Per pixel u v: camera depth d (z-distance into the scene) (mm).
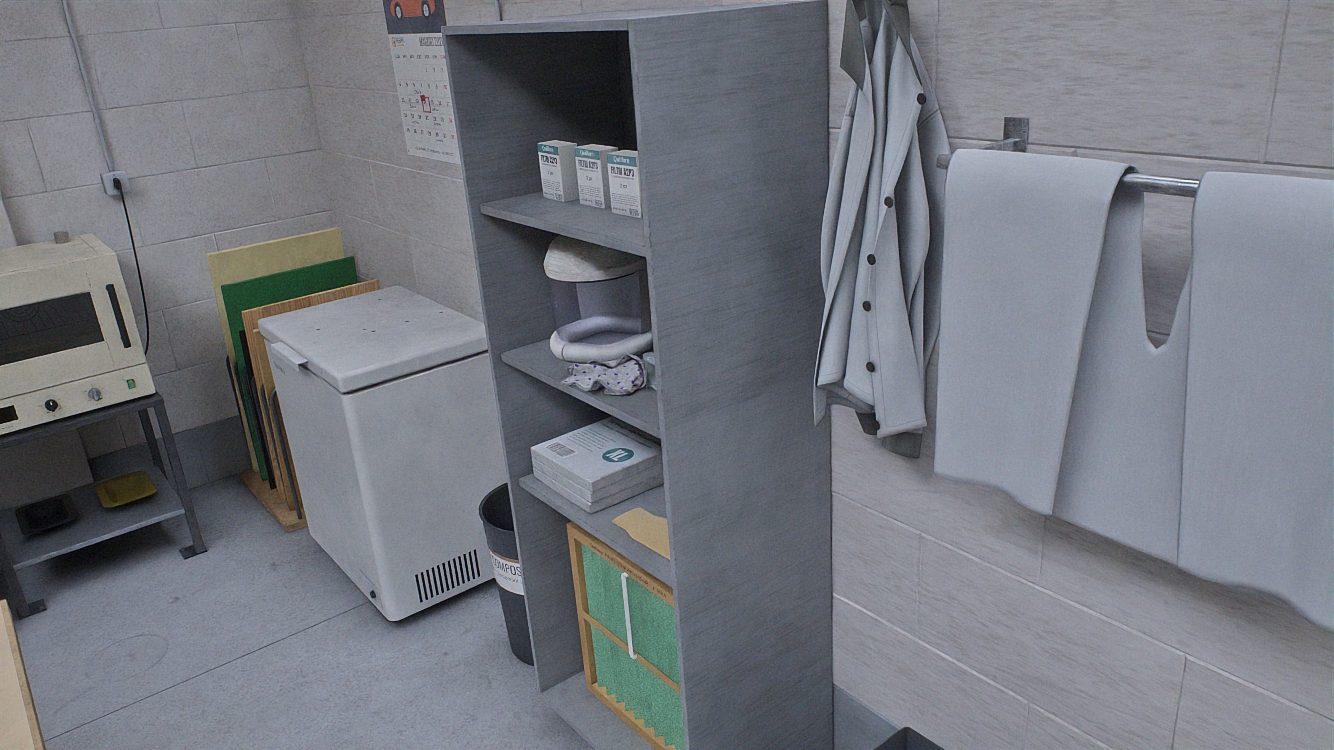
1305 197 1018
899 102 1498
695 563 1832
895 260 1565
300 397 3017
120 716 2681
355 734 2546
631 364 1975
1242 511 1150
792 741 2176
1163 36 1265
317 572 3298
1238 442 1128
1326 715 1346
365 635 2946
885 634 2032
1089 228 1205
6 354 3328
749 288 1737
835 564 2097
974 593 1802
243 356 3658
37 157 3359
